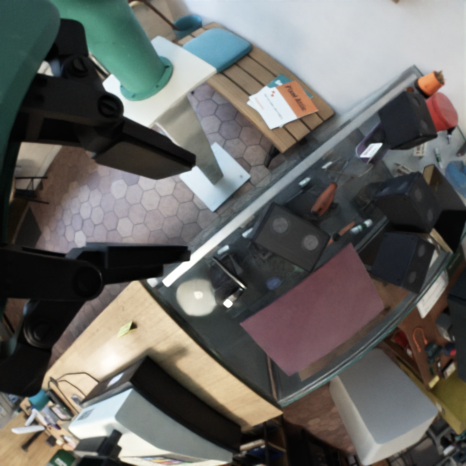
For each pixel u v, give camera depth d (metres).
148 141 0.060
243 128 1.235
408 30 0.201
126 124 0.051
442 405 0.550
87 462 0.126
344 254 0.335
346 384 1.041
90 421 0.229
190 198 1.303
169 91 0.297
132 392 0.284
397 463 1.239
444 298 0.525
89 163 1.332
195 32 0.750
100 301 1.434
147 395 0.295
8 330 1.569
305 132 0.780
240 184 1.261
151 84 0.281
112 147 0.056
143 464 0.272
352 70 0.500
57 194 1.381
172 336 0.379
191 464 0.265
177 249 0.076
